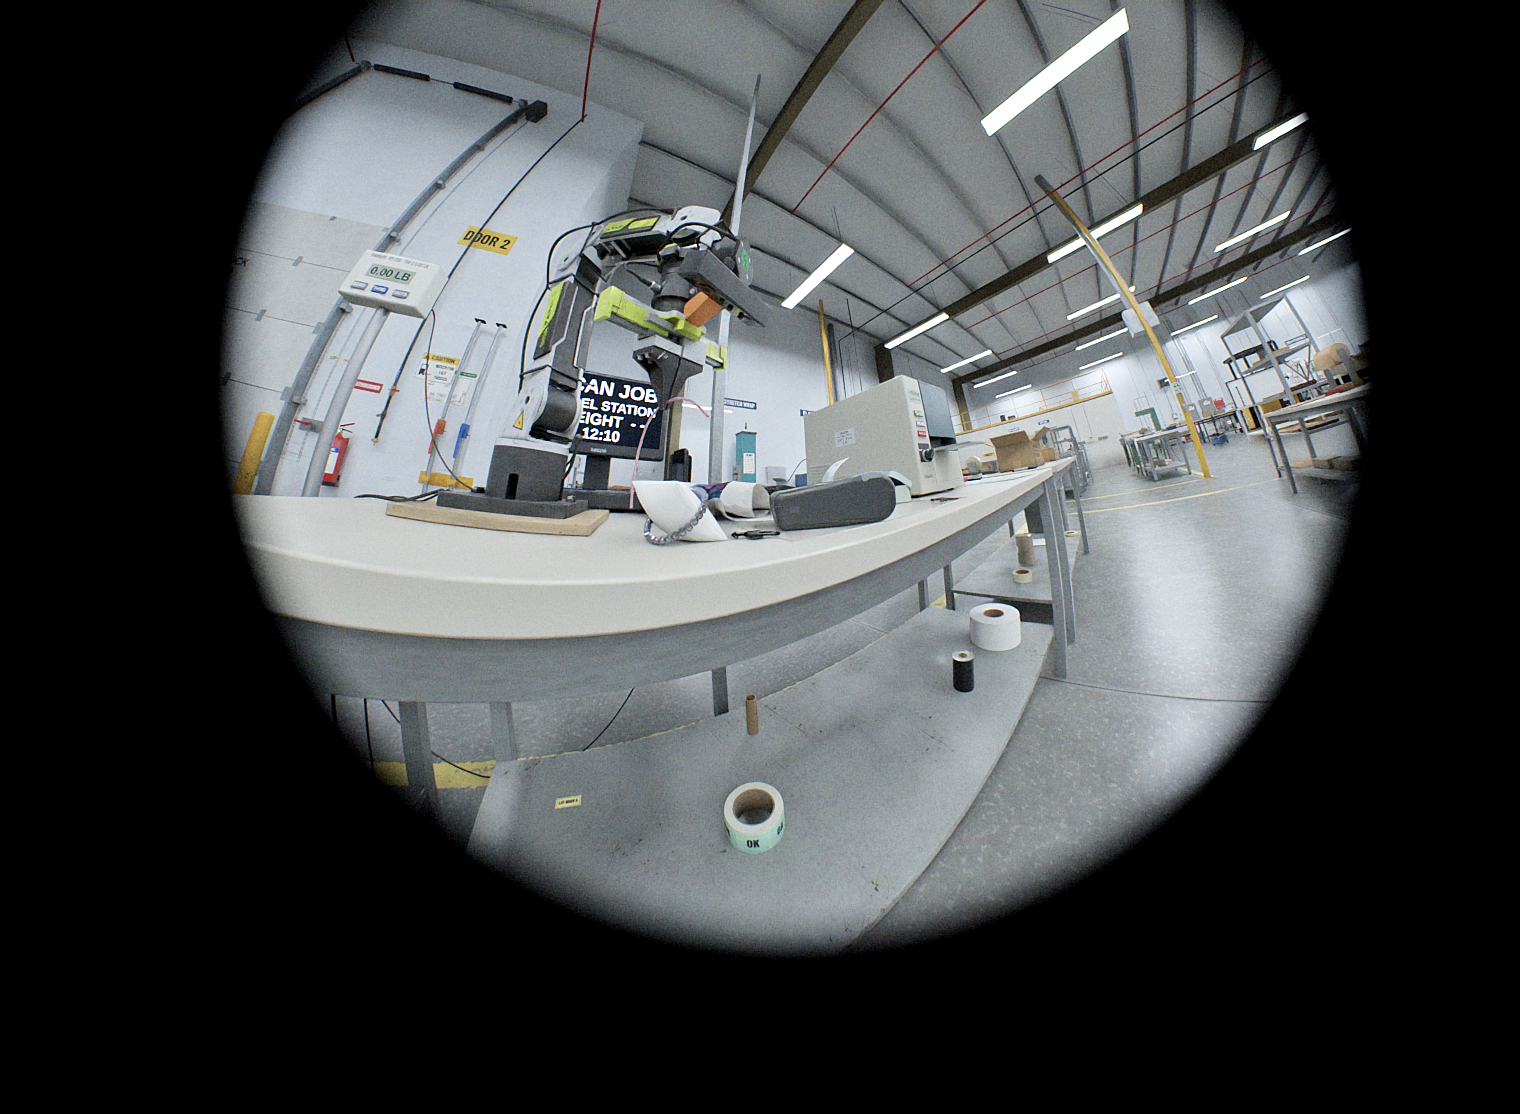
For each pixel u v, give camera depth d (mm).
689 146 4542
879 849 176
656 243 403
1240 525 815
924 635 893
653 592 126
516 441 241
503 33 1895
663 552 189
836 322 10742
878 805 260
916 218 6430
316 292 833
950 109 3864
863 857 166
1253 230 2762
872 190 5729
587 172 2964
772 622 188
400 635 59
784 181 5500
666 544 219
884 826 216
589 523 225
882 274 8496
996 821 222
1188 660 353
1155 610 658
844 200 6003
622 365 6139
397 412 1245
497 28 1795
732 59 3182
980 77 3225
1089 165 4243
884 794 282
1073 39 2202
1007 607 803
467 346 1664
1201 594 570
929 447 685
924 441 679
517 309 2090
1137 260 6681
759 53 3133
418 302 380
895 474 552
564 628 94
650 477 5697
